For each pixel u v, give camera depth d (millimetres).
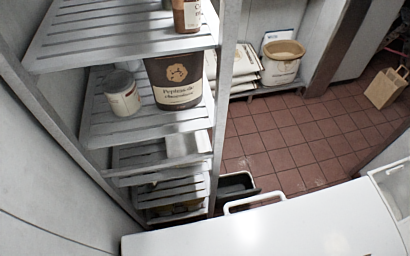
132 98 682
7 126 389
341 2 1671
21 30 474
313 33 2090
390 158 1416
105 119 715
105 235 764
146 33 494
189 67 623
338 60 2038
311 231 835
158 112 734
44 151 502
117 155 984
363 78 2603
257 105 2341
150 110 739
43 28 517
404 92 2451
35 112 455
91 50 465
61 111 623
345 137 2078
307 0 2075
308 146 2025
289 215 879
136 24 518
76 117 719
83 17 544
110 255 766
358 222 844
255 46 2371
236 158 1955
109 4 585
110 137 672
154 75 623
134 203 1172
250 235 834
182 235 836
